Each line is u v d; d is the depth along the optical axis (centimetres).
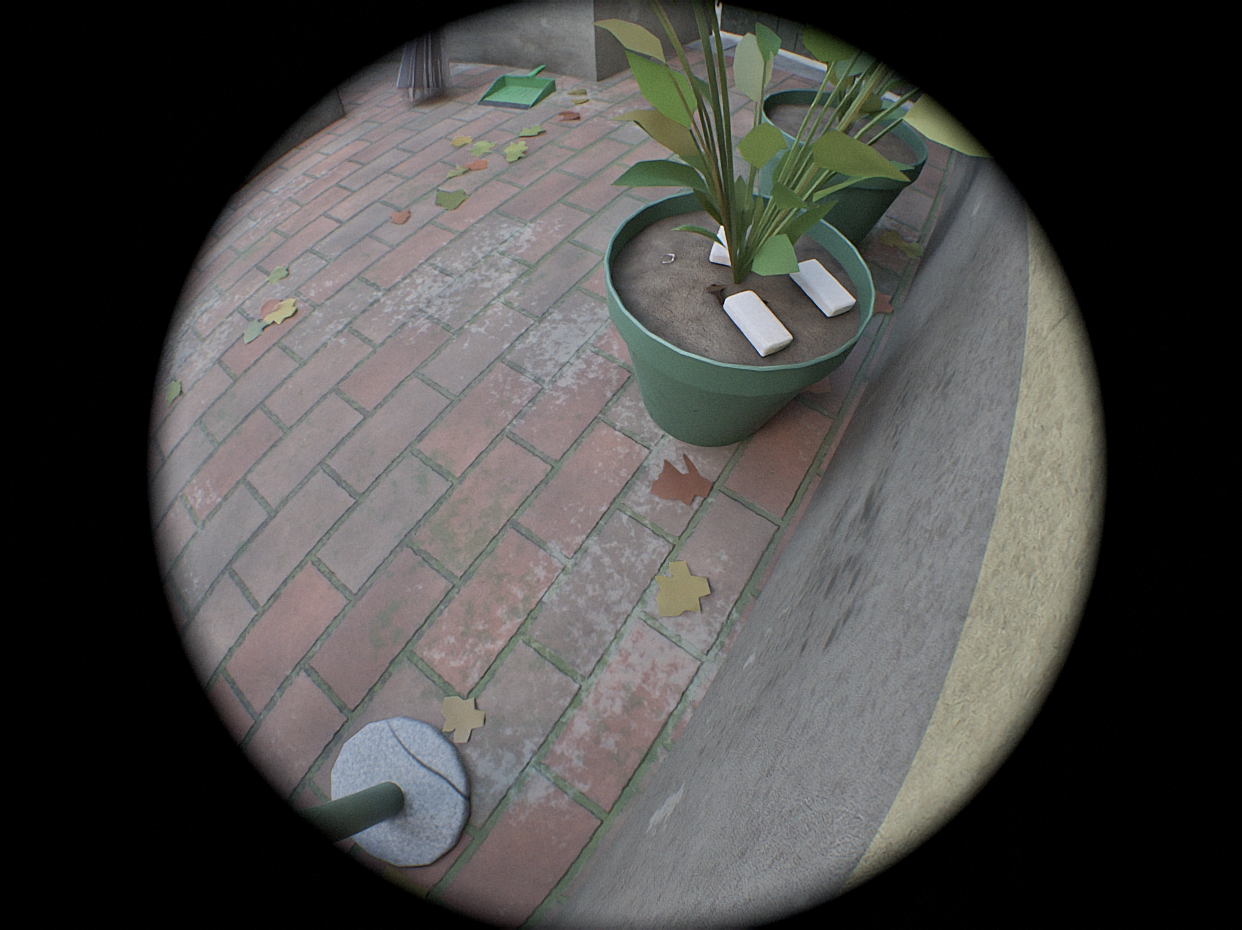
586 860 49.8
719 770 34.1
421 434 78.7
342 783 50.8
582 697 59.3
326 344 89.5
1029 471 17.7
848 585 33.1
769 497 72.8
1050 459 16.4
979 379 29.2
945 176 124.9
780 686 33.8
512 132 131.7
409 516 71.5
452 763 53.3
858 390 82.9
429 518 71.3
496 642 62.6
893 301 94.7
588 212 109.0
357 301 95.4
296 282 99.7
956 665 15.6
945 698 15.0
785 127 82.0
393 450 77.2
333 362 87.0
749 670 45.5
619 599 65.4
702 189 42.7
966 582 18.3
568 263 99.6
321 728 56.2
